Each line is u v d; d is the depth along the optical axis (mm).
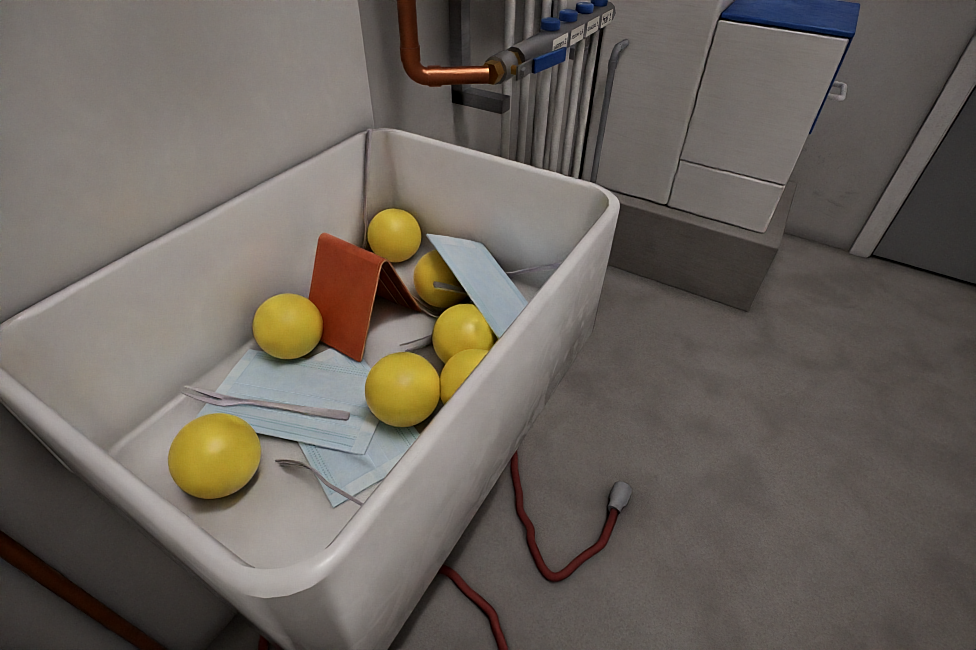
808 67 987
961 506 928
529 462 990
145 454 466
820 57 968
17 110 332
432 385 462
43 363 390
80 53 350
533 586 823
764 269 1229
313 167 559
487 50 829
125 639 588
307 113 540
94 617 534
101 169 389
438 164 608
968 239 1357
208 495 406
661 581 830
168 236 447
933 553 865
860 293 1383
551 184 544
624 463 991
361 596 284
